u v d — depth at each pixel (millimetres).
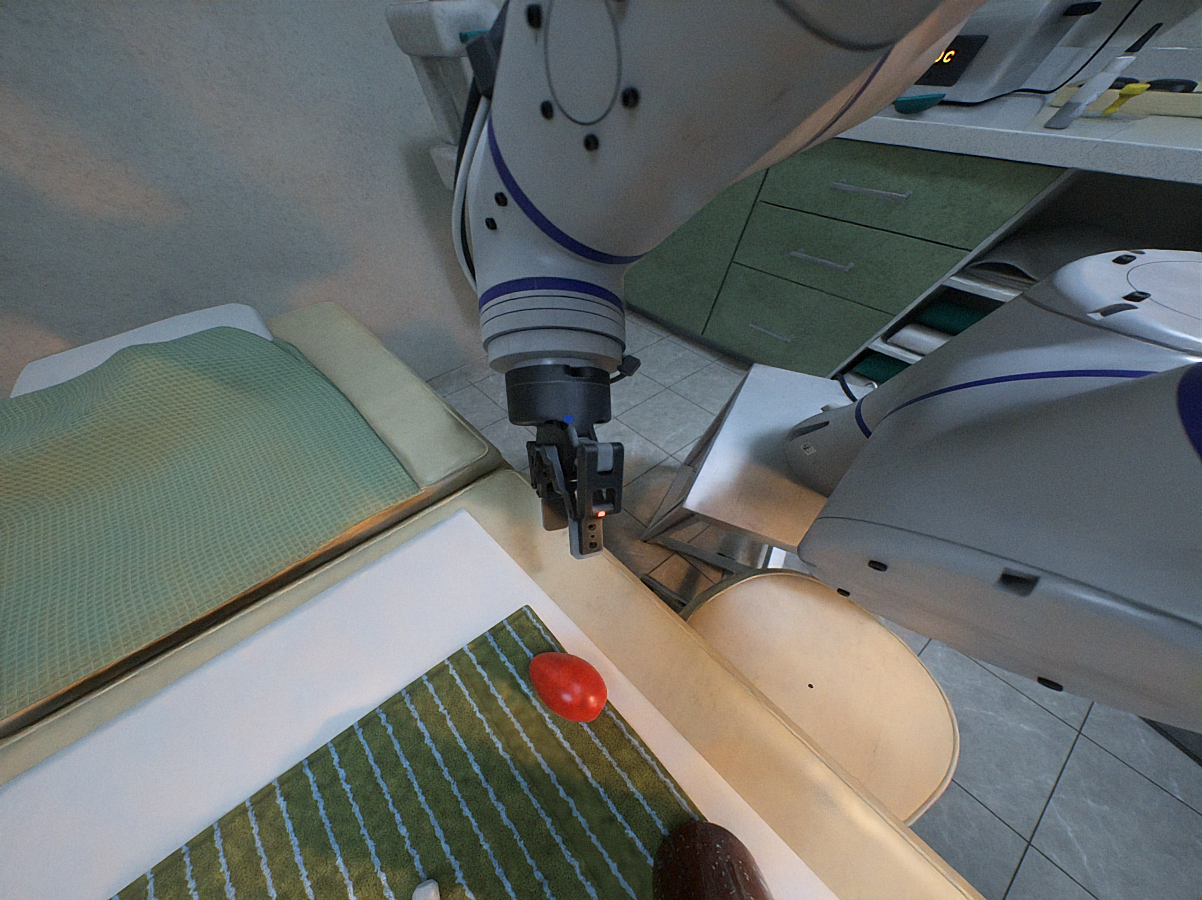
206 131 584
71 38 462
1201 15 572
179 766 252
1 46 441
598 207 123
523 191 129
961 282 743
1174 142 474
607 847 218
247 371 454
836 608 454
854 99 126
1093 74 664
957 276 757
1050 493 110
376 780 241
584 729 254
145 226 627
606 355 182
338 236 809
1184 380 99
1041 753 689
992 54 589
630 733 252
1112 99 583
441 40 471
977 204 629
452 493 466
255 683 282
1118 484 96
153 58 507
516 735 253
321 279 859
